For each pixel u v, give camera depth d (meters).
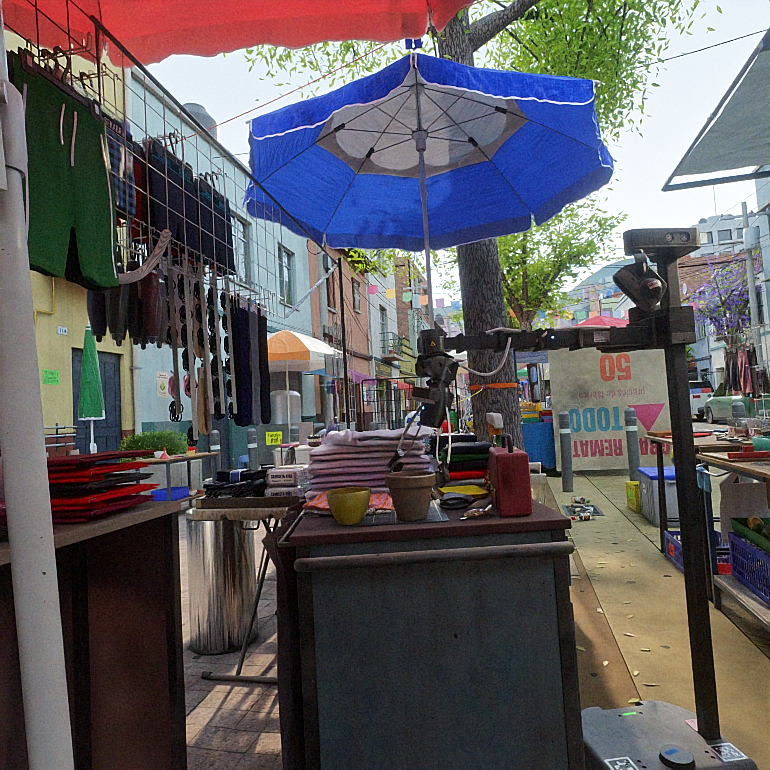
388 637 1.073
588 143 2.727
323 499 1.381
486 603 1.082
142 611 1.000
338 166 3.167
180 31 1.807
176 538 0.952
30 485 0.443
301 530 1.121
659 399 6.930
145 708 0.997
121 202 1.586
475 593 1.082
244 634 2.339
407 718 1.065
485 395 3.558
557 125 2.687
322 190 3.258
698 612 1.298
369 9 1.804
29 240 1.097
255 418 2.397
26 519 0.440
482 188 3.413
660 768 1.192
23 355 0.445
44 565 0.447
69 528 0.748
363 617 1.074
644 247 1.261
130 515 0.839
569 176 3.001
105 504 0.811
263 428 9.425
